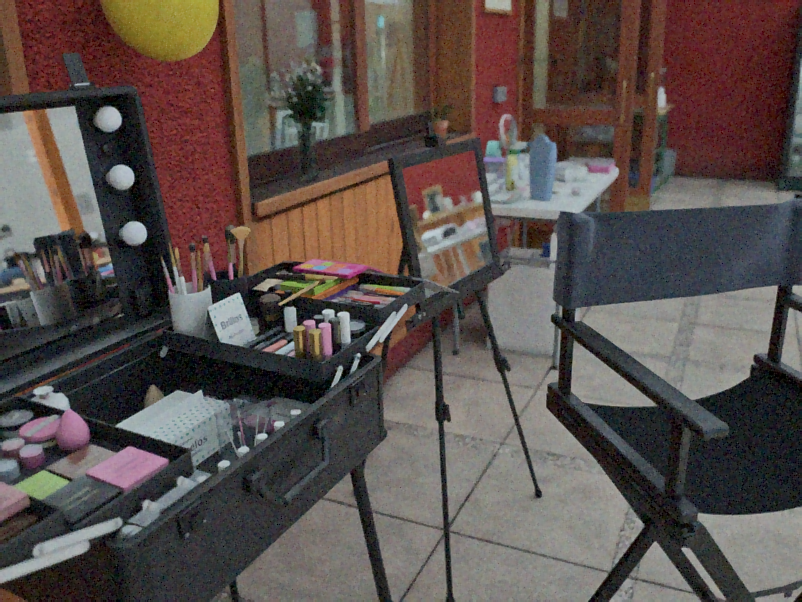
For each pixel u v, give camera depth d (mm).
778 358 1547
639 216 1347
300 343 1155
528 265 3423
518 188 3477
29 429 966
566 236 1329
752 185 7512
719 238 1396
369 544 1364
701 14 7498
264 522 996
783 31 7231
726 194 7084
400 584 2019
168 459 917
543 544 2167
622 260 1369
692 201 6799
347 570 2079
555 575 2036
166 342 1287
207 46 1941
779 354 1544
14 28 1398
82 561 818
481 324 3904
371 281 1480
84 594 839
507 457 2636
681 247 1389
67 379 1198
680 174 8079
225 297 1329
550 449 2679
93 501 790
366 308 1286
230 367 1424
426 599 1961
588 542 2169
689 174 8039
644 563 2070
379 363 1231
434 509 2347
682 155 8008
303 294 1373
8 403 1035
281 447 1009
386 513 2333
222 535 918
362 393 1178
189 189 1947
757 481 1266
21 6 1429
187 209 1949
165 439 1122
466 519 2294
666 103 7913
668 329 3769
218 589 925
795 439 1357
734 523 2229
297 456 1048
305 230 2474
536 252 3634
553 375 3281
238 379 1424
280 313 1376
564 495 2402
